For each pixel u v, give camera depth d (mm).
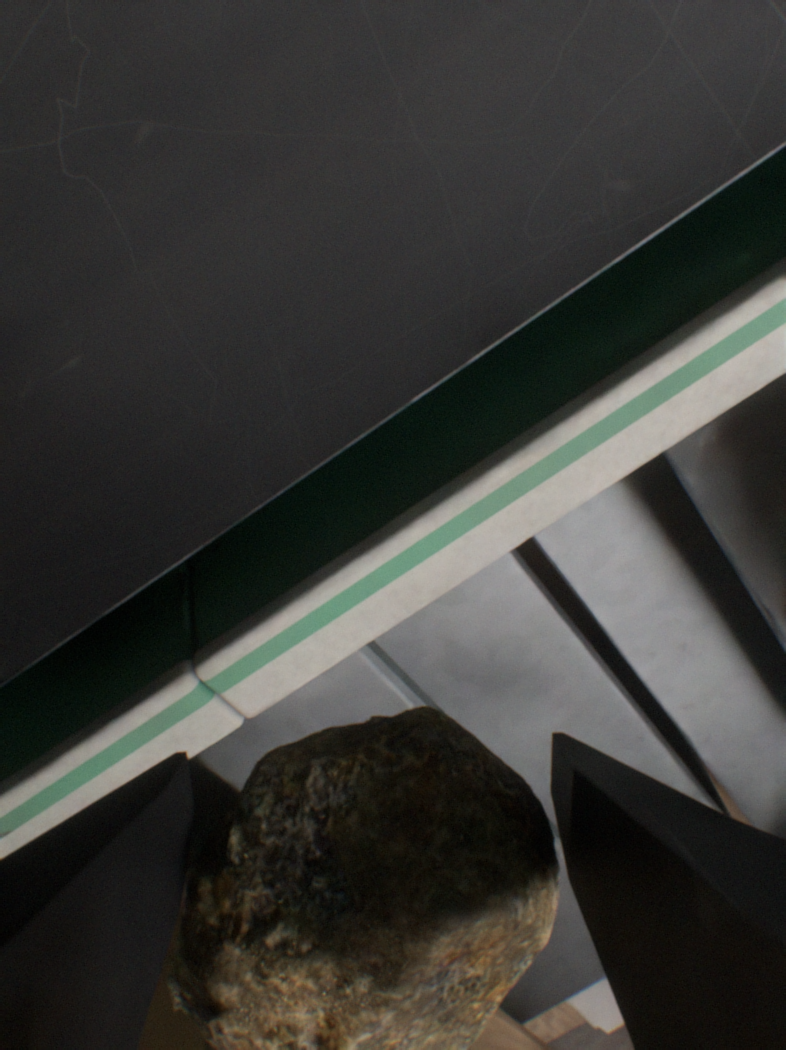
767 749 850
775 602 668
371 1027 136
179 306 279
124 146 255
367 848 136
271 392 297
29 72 242
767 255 282
